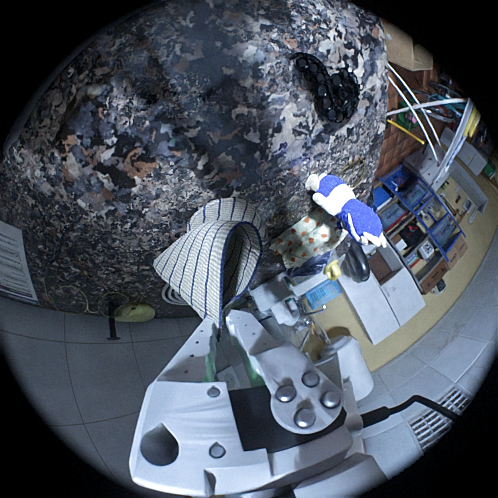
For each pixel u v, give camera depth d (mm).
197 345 66
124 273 155
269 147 109
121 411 116
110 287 161
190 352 61
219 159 103
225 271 126
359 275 941
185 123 71
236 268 117
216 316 85
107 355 173
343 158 146
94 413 73
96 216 85
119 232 110
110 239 109
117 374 165
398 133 1088
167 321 358
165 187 102
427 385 479
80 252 97
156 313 310
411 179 1719
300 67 50
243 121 84
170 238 149
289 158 125
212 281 84
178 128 71
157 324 325
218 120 77
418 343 1184
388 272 1835
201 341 70
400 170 1708
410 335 1364
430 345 918
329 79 59
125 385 163
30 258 53
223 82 56
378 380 1206
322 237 205
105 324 208
